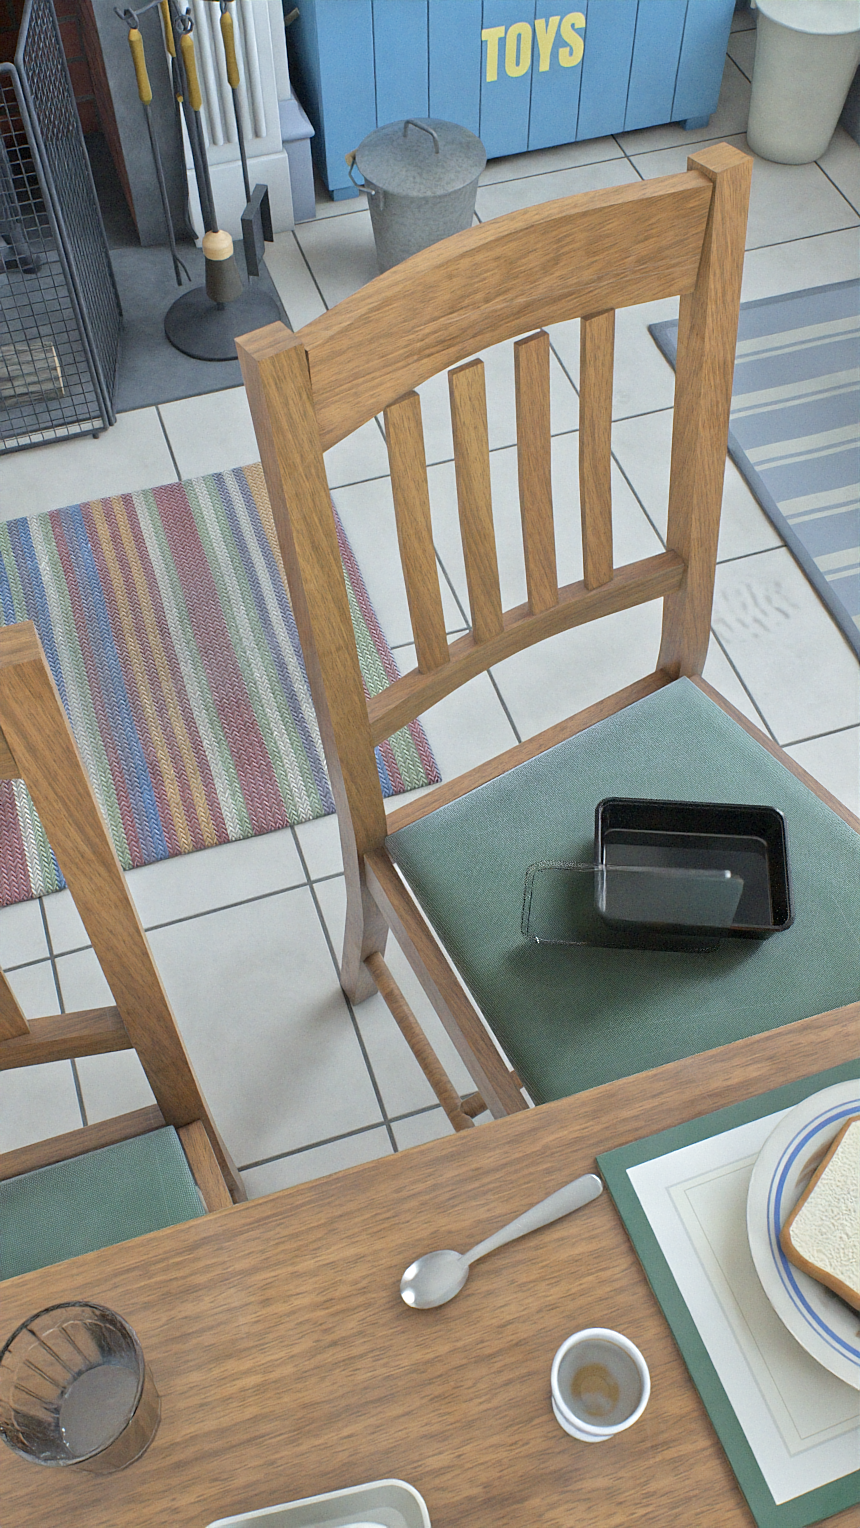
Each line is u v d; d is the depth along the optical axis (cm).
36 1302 78.8
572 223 101.3
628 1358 72.9
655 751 134.3
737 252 108.2
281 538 104.8
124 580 208.0
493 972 122.1
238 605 205.3
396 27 235.9
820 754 190.9
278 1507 71.8
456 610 205.2
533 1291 79.0
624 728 136.2
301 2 236.8
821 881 126.3
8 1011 102.5
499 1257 80.1
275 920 177.1
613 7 245.6
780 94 254.3
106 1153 113.7
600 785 132.2
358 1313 78.4
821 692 196.8
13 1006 102.3
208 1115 118.8
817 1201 78.6
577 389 231.5
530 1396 76.0
